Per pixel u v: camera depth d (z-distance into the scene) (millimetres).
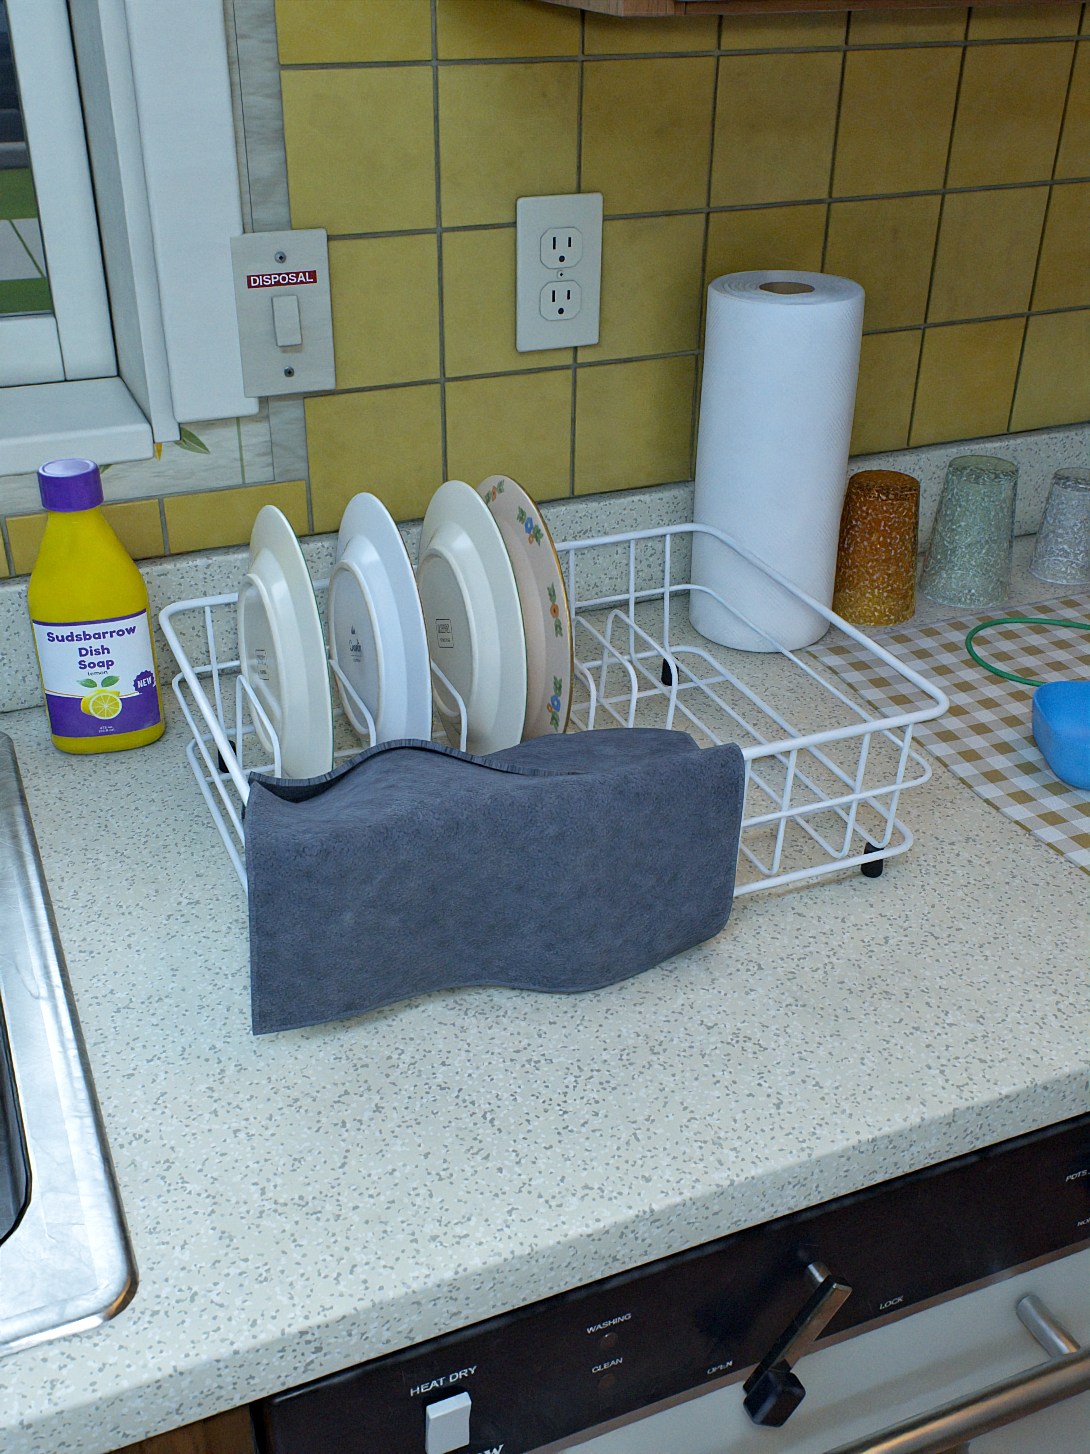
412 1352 727
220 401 1088
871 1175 776
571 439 1227
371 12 1012
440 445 1178
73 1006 835
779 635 1219
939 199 1255
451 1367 742
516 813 790
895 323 1295
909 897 938
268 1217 710
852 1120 770
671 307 1203
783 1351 816
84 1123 756
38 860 956
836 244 1236
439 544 960
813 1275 820
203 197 1019
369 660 927
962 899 937
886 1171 779
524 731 976
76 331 1164
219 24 975
